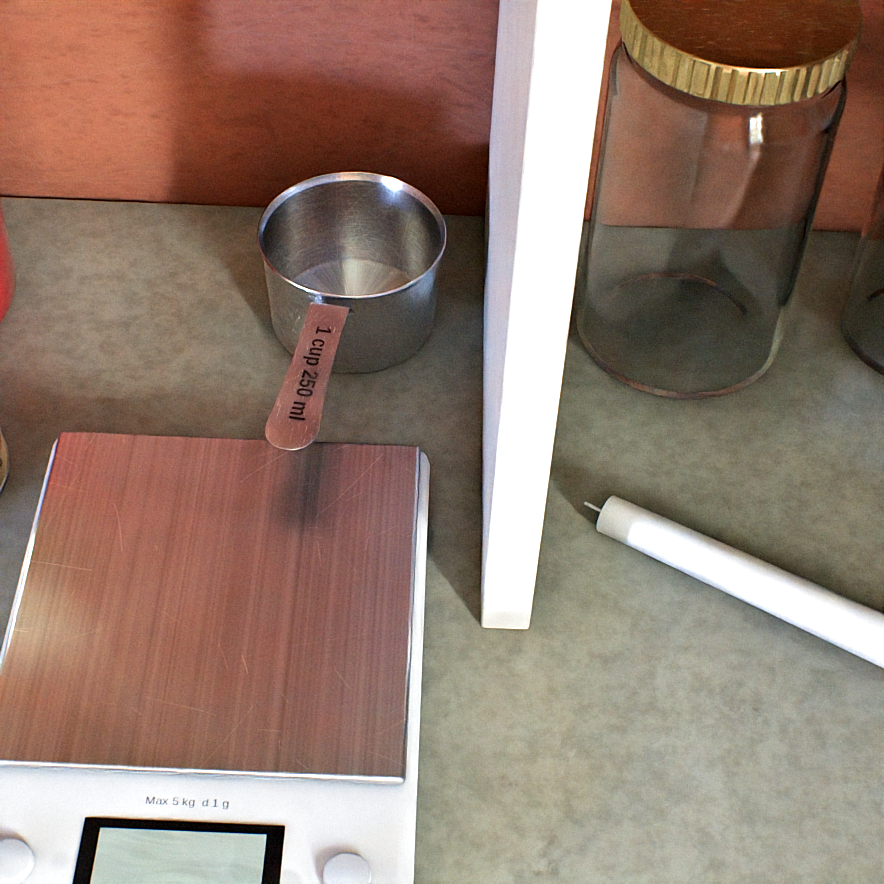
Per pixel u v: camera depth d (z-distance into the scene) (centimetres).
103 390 68.1
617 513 62.4
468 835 54.5
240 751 53.9
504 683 58.7
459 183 75.4
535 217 44.8
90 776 53.6
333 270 73.3
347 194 71.1
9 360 69.1
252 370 69.1
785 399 69.0
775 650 60.1
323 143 73.8
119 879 51.0
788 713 58.3
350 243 73.1
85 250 74.0
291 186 69.6
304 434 60.0
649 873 53.8
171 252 74.1
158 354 69.6
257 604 58.0
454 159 74.3
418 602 59.1
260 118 72.8
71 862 51.5
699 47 56.4
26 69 71.0
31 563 58.9
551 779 56.1
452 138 73.4
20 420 66.7
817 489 65.6
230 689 55.5
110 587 58.3
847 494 65.5
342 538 60.2
